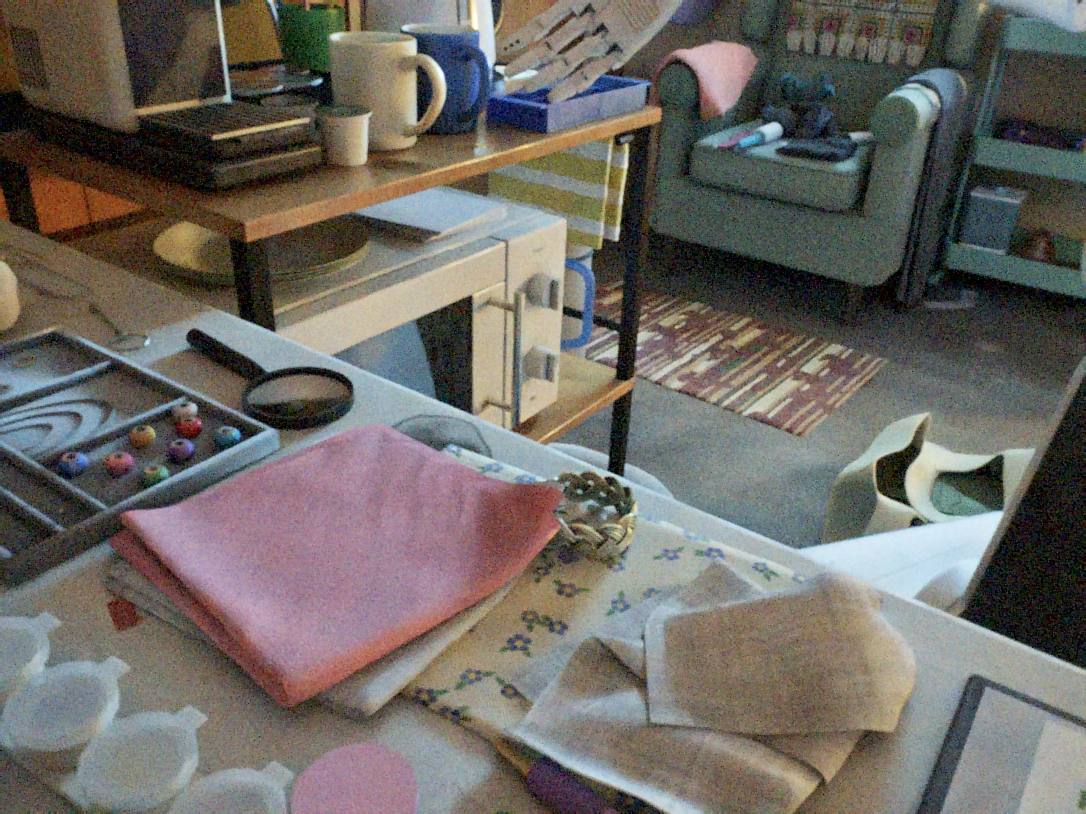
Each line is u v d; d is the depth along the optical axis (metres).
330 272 0.846
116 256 0.893
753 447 1.982
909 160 2.309
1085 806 0.317
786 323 2.579
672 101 2.598
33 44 0.788
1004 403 2.205
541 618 0.399
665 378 2.244
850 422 2.095
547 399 1.154
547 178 1.262
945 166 2.489
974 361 2.406
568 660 0.370
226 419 0.524
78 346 0.596
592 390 1.236
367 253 0.927
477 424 0.546
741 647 0.371
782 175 2.467
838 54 2.749
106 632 0.384
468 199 1.069
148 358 0.605
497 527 0.433
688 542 0.449
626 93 1.053
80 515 0.445
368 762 0.314
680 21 3.054
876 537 1.073
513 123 0.982
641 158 1.120
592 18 0.792
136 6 0.728
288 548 0.420
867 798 0.326
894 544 1.062
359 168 0.810
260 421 0.533
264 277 0.703
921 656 0.389
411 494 0.462
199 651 0.376
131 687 0.358
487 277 0.971
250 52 1.091
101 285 0.710
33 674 0.344
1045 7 0.811
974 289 2.870
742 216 2.611
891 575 1.012
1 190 0.916
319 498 0.457
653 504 0.480
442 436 0.531
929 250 2.576
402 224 0.983
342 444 0.502
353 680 0.356
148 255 0.899
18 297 0.684
